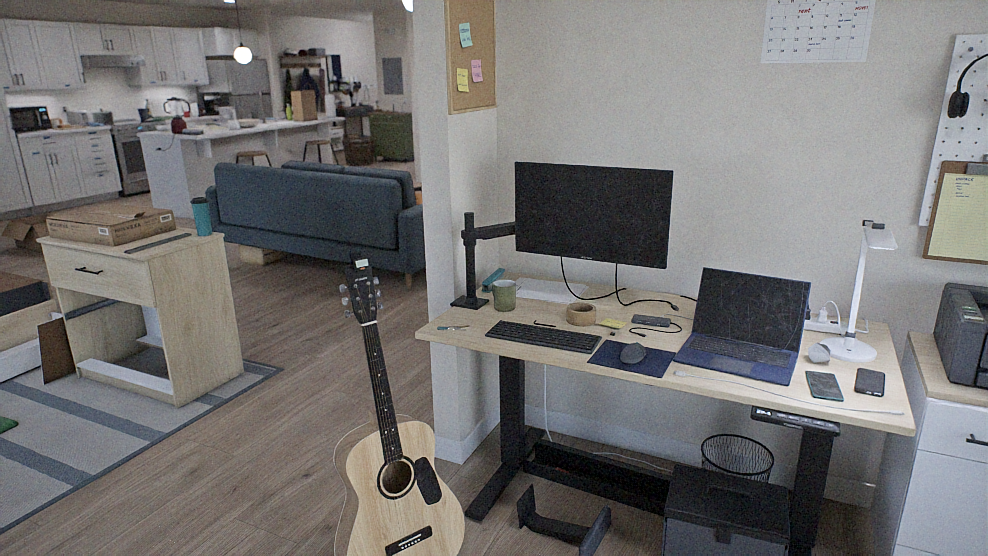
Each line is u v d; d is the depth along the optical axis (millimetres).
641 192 2013
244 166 4942
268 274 5053
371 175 4567
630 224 2062
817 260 2156
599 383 2671
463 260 2421
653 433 2627
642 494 2407
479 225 2506
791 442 2381
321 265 5259
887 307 2104
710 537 1866
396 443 1803
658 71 2203
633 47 2216
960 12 1800
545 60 2367
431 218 2332
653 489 2409
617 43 2236
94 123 7805
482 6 2285
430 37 2121
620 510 2327
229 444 2777
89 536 2243
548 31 2331
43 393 3234
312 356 3608
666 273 2403
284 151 8055
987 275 1955
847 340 1860
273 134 7637
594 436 2742
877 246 1461
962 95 1777
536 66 2389
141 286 2877
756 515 1855
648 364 1817
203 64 9305
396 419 1862
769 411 1618
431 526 1880
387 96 10849
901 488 1850
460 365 2510
